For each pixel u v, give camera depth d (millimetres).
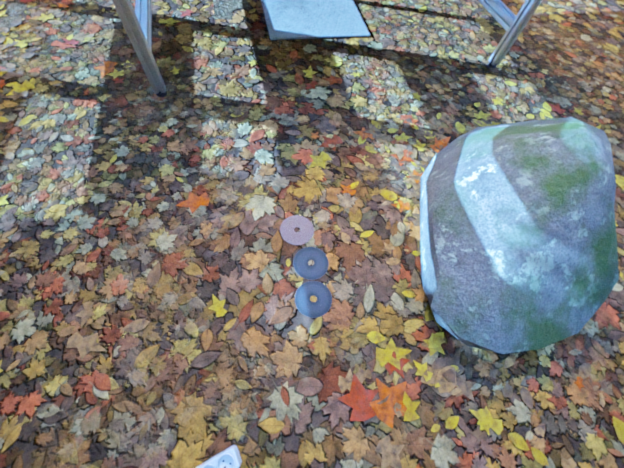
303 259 1020
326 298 963
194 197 1095
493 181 894
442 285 872
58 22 1520
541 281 819
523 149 885
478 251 853
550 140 863
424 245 1027
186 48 1512
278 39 1620
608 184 831
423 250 1033
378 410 824
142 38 1111
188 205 1078
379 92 1477
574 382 905
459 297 839
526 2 1411
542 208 817
